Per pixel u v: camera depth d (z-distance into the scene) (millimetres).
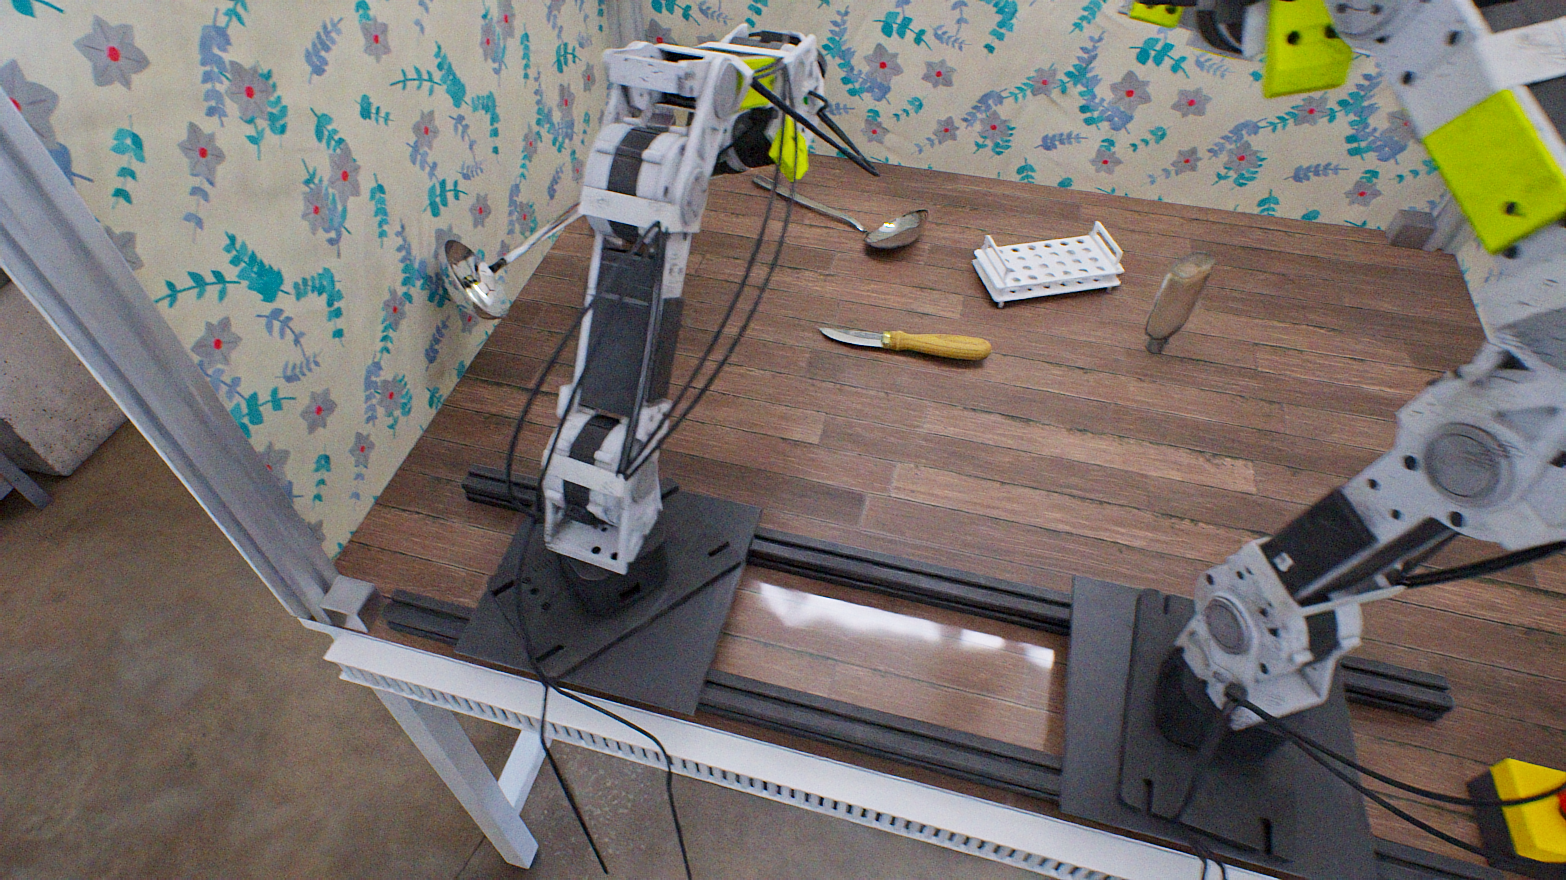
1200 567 872
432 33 879
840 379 1051
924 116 1280
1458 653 807
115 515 2053
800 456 975
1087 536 899
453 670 819
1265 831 675
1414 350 1065
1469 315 1103
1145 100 1178
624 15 1249
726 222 1261
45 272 526
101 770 1662
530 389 1051
